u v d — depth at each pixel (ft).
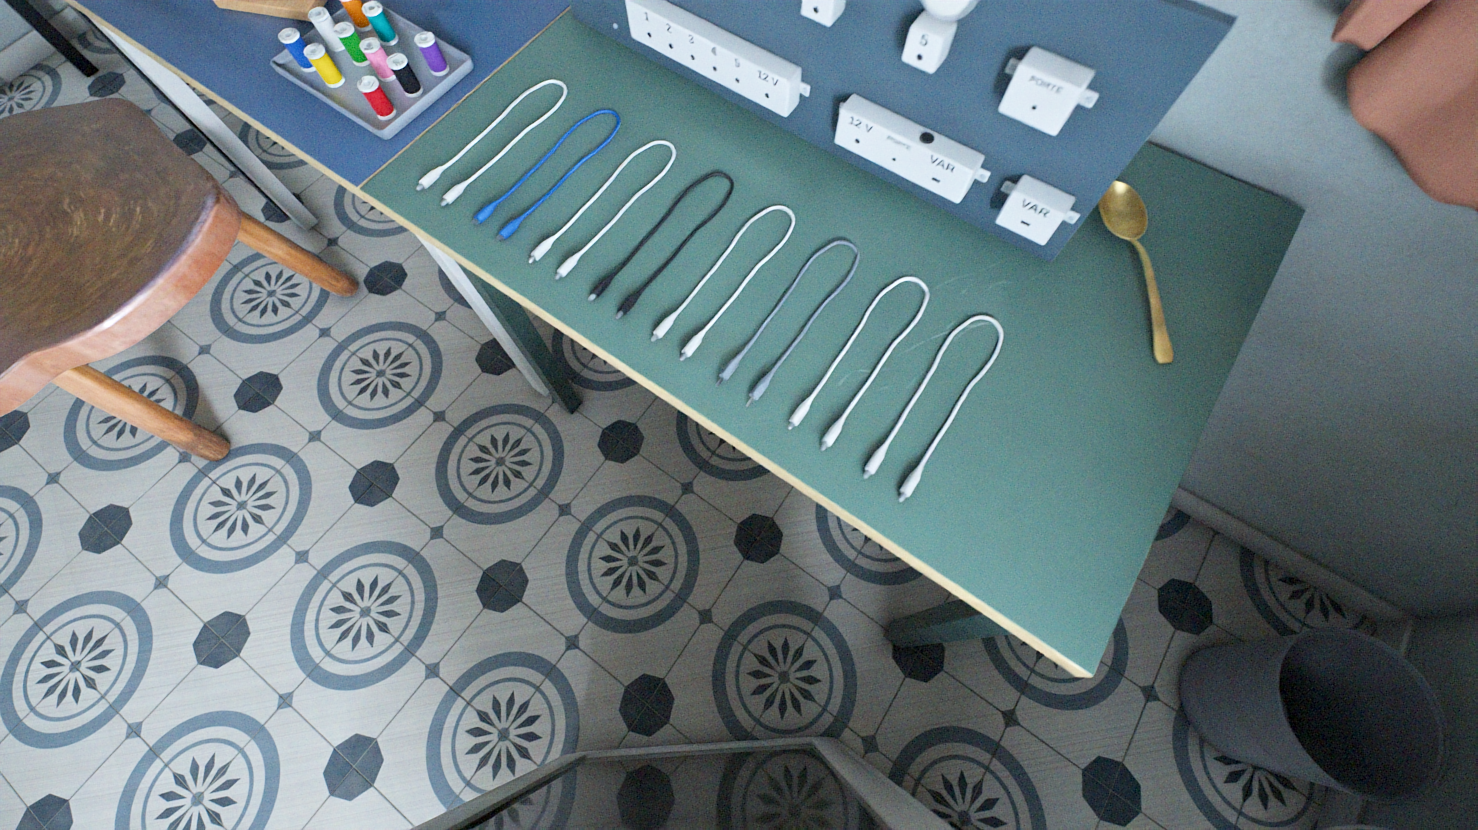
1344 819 3.702
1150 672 4.164
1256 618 4.289
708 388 2.257
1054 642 1.912
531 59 2.921
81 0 3.100
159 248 3.773
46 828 3.905
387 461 4.795
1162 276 2.416
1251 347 3.239
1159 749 3.995
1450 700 3.580
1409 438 3.126
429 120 2.778
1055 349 2.300
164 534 4.603
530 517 4.609
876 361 2.291
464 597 4.395
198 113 4.537
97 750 4.070
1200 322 2.336
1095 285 2.405
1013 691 4.124
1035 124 1.943
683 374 2.280
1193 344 2.301
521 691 4.157
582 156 2.693
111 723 4.130
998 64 1.971
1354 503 3.644
